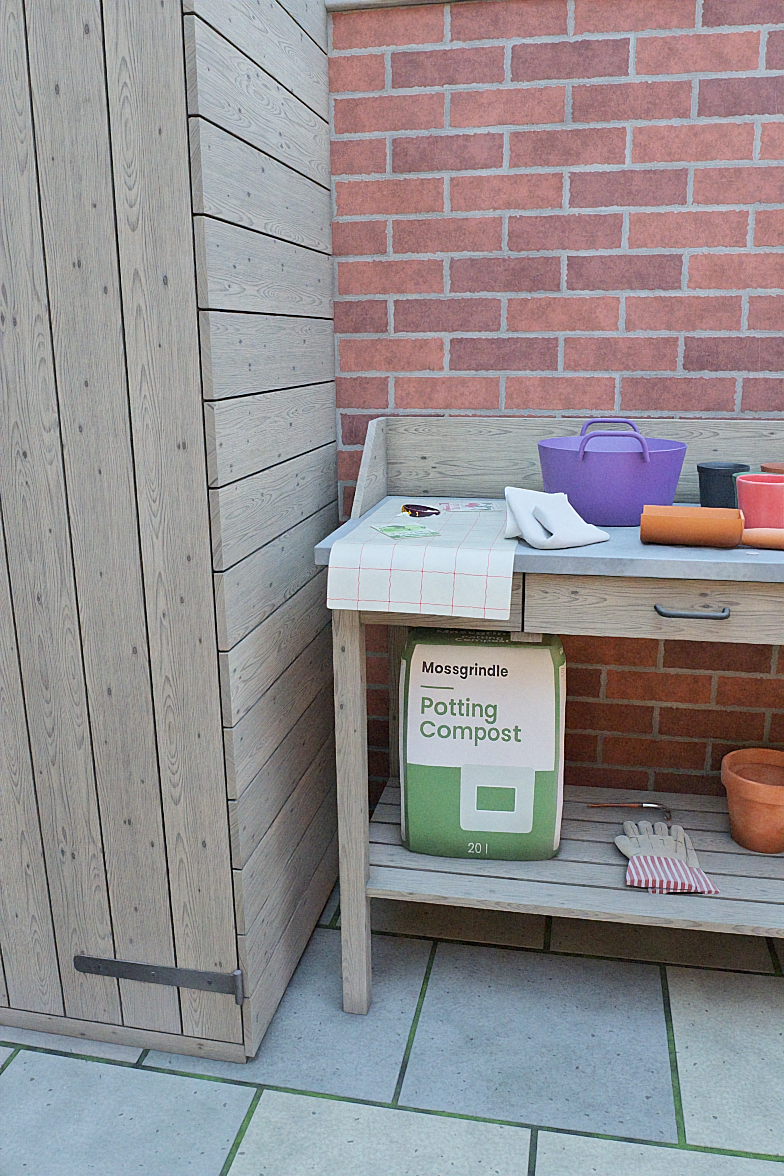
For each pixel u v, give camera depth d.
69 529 1.377
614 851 1.733
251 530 1.448
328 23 1.731
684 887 1.589
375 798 2.135
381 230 1.811
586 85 1.673
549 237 1.753
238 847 1.458
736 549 1.403
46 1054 1.594
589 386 1.809
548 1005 1.710
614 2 1.629
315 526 1.800
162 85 1.183
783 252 1.680
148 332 1.272
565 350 1.801
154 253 1.242
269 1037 1.636
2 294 1.299
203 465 1.306
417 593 1.405
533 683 1.609
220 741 1.415
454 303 1.819
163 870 1.498
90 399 1.314
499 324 1.813
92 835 1.509
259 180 1.411
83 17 1.180
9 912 1.587
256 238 1.411
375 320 1.858
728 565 1.335
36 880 1.556
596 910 1.553
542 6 1.653
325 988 1.762
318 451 1.798
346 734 1.548
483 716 1.638
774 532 1.384
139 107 1.196
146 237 1.238
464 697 1.635
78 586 1.395
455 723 1.650
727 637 1.382
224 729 1.408
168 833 1.478
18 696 1.467
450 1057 1.586
